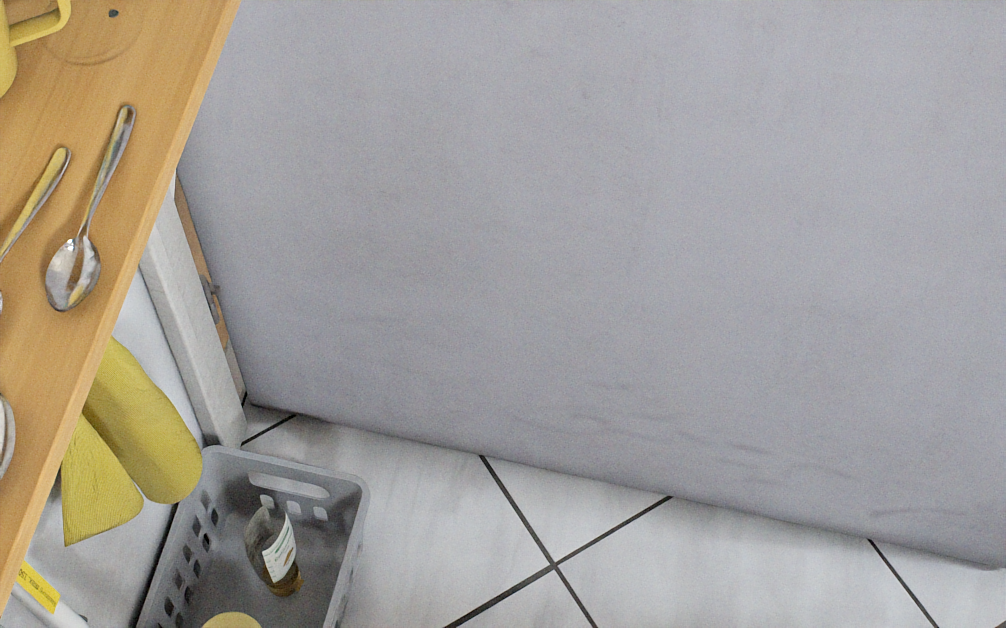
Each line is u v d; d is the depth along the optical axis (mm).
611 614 1858
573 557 1890
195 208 1618
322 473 1805
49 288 922
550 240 1512
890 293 1451
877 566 1875
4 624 1416
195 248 2095
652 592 1868
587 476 1918
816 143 1300
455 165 1447
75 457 1330
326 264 1648
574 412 1790
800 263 1446
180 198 2130
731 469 1814
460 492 1931
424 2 1271
